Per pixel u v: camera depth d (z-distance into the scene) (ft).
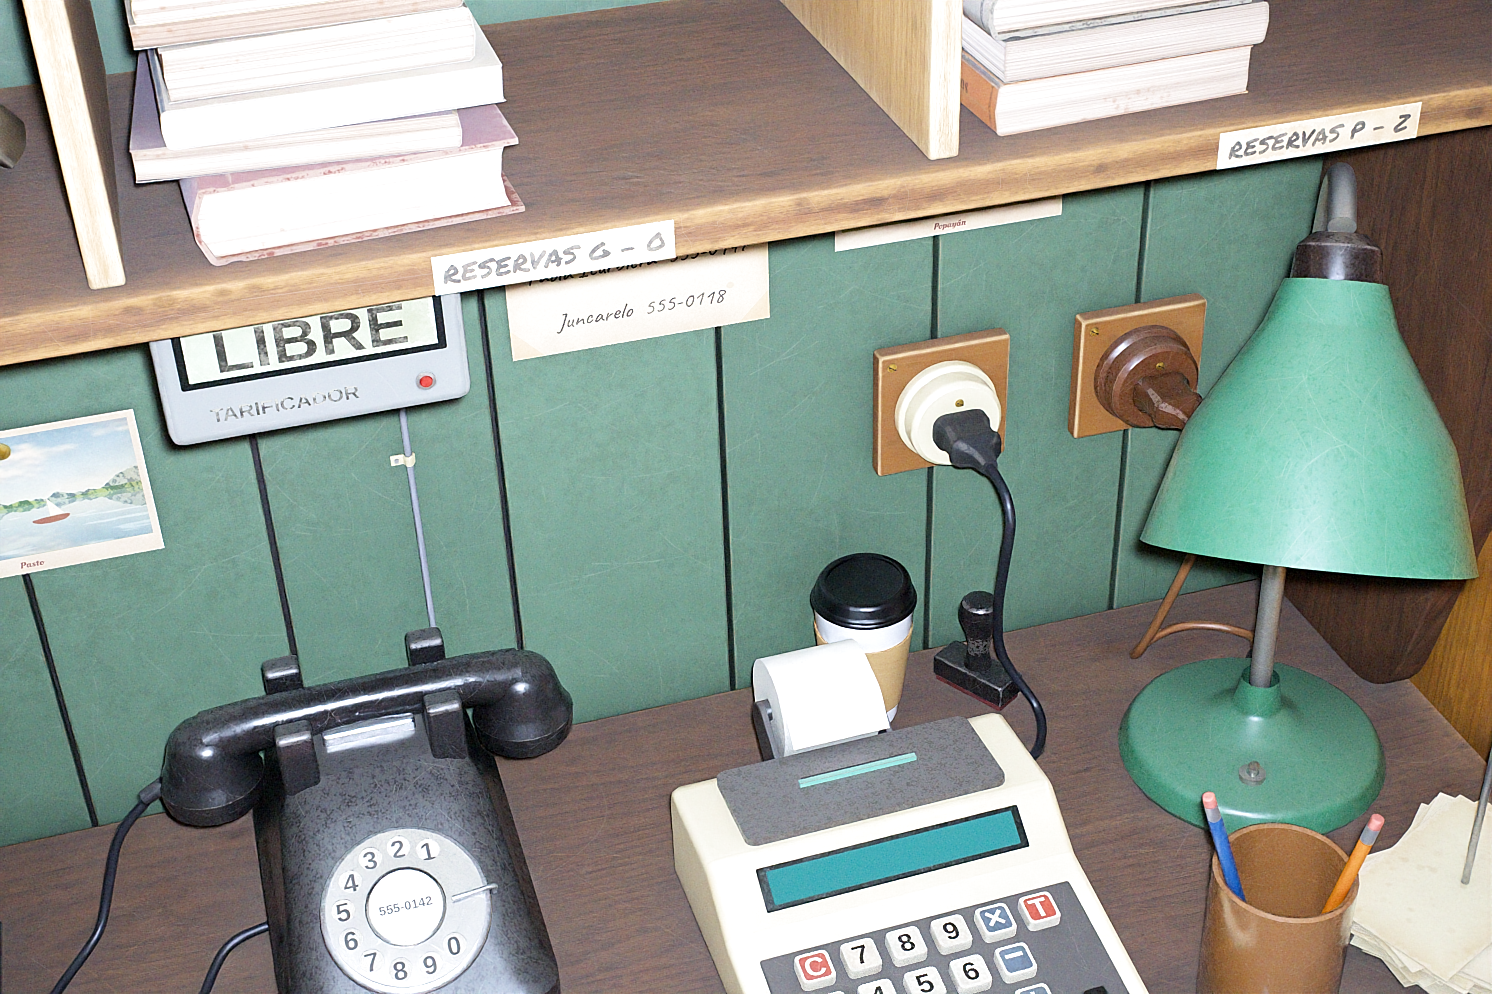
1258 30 3.048
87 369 3.587
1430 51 3.223
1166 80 3.040
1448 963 3.492
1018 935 3.565
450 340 2.933
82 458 3.659
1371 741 4.097
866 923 3.579
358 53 2.665
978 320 4.097
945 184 2.902
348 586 3.989
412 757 3.715
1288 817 3.934
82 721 3.972
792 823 3.653
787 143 2.992
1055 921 3.574
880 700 3.862
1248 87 3.120
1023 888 3.643
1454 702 4.290
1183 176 4.059
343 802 3.654
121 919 3.867
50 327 2.619
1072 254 4.080
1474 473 3.804
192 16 2.566
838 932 3.564
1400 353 3.016
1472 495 3.823
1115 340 4.156
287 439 3.777
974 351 4.068
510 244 2.751
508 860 3.674
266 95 2.638
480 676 3.762
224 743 3.656
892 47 2.982
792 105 3.112
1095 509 4.457
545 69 3.267
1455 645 4.246
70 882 3.955
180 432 2.885
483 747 4.260
